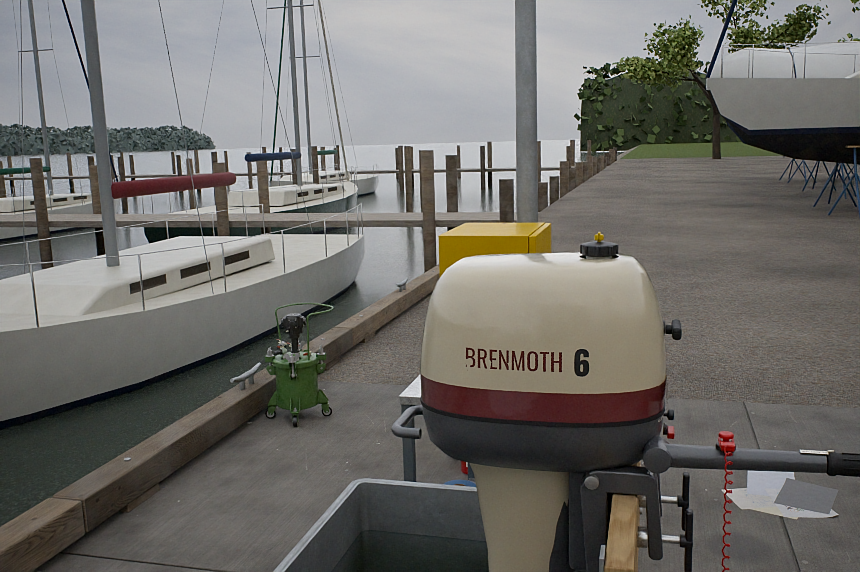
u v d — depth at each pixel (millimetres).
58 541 3147
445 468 3974
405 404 2437
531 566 1626
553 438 1457
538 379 1441
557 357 1428
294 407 4647
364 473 3941
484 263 1522
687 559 1482
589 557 1520
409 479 2481
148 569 3098
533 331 1434
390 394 5163
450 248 3873
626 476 1475
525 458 1486
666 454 1428
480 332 1464
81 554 3233
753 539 3198
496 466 1539
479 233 3917
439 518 2084
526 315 1436
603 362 1421
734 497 3568
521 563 1630
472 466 1637
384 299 7280
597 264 1452
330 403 5018
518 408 1461
